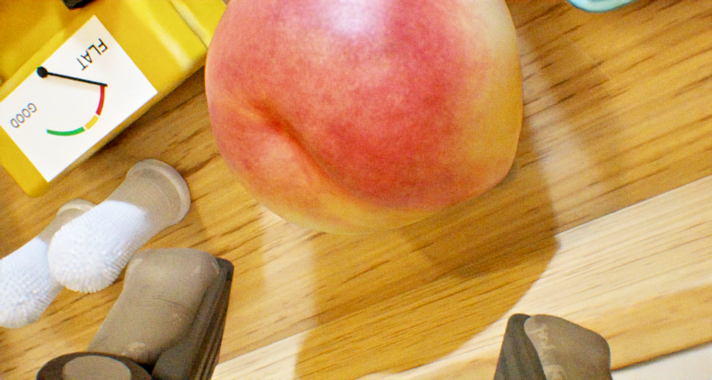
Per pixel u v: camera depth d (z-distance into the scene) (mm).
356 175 279
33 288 394
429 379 320
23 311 394
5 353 490
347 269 394
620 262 308
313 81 274
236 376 413
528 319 158
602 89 327
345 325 392
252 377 401
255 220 401
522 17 327
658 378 283
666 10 309
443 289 368
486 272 359
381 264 387
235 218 404
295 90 277
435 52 273
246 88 286
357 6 273
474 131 283
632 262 304
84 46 350
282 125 290
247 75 284
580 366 147
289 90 278
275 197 300
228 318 427
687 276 279
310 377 368
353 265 392
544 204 352
